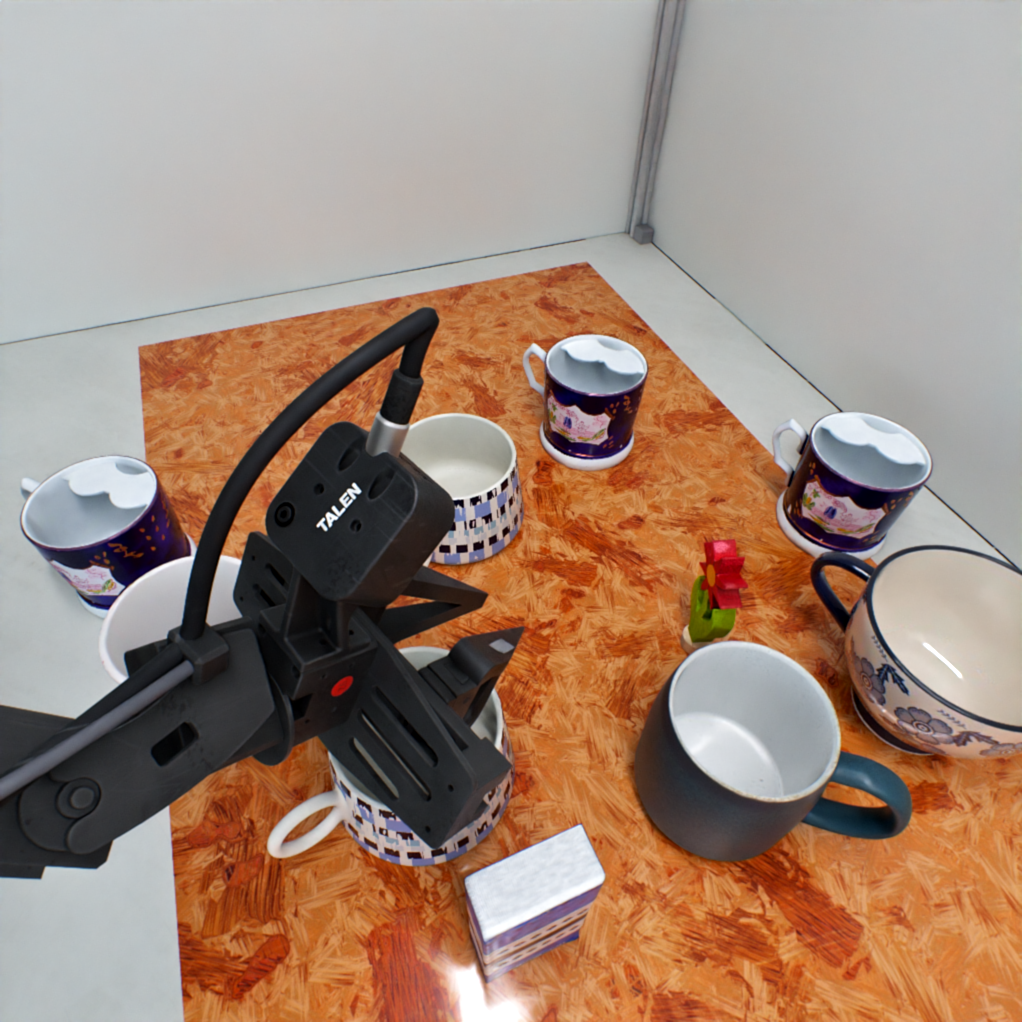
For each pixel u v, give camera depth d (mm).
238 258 725
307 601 227
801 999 336
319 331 719
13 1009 328
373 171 715
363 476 210
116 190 639
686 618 485
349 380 183
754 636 476
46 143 594
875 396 605
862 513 479
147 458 586
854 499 472
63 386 651
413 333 189
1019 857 382
